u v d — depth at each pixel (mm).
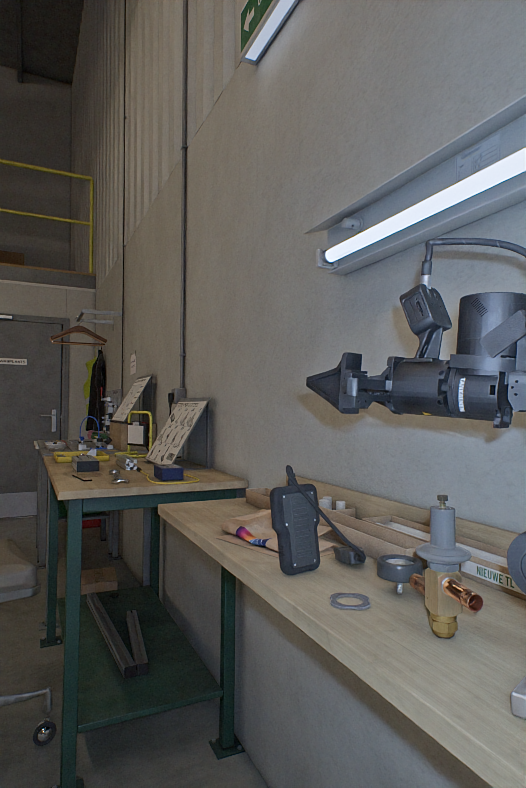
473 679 482
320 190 1361
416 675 487
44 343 5438
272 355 1608
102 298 5192
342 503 1160
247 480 1763
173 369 2678
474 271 890
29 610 2926
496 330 453
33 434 5379
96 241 5694
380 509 1088
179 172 2628
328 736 1284
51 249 8834
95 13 5969
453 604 562
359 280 1194
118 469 2044
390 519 1033
